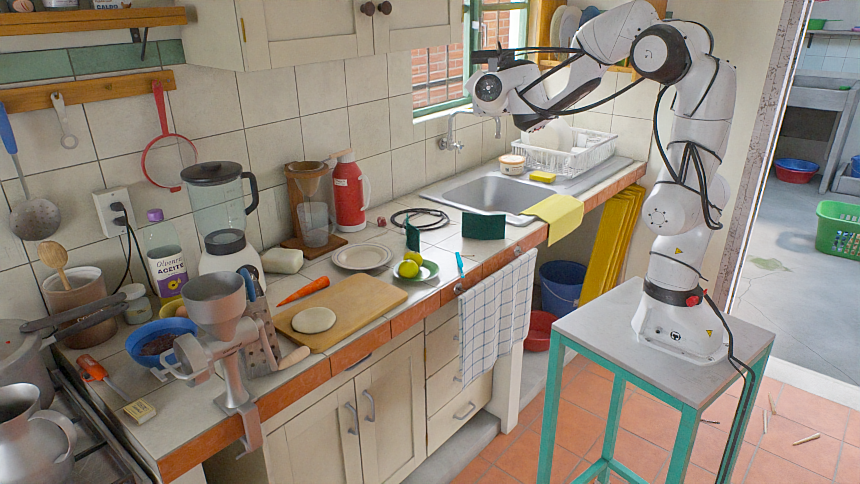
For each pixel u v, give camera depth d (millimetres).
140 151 1388
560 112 1240
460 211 2042
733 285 2546
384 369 1589
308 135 1771
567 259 2982
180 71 1409
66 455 929
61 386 1208
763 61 2131
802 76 4897
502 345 1799
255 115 1606
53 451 942
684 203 1097
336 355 1268
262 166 1672
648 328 1286
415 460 1867
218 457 1523
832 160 4502
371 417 1604
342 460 1566
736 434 1258
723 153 1106
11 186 1200
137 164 1390
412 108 2111
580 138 2598
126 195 1358
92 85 1252
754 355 1245
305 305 1427
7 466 893
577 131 2740
